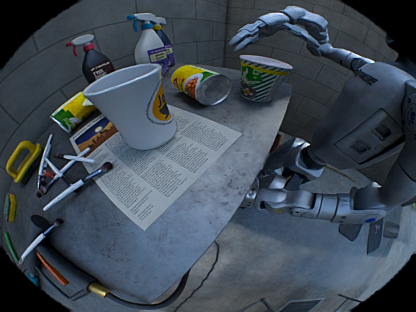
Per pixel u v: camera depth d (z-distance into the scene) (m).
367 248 0.499
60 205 0.122
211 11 0.327
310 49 0.195
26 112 0.129
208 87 0.198
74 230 0.105
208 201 0.145
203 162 0.173
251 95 0.243
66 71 0.178
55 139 0.202
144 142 0.161
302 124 1.152
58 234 0.092
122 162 0.170
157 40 0.209
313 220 0.853
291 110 1.085
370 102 0.080
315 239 0.747
